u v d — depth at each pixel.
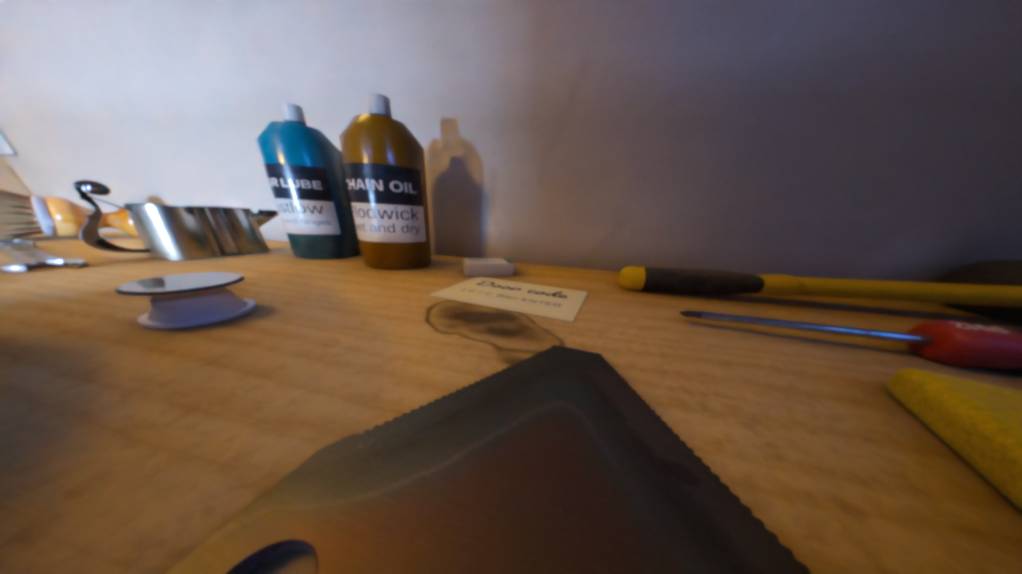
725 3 0.196
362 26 0.256
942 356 0.120
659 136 0.240
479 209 0.310
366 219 0.226
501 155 0.278
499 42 0.237
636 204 0.269
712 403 0.088
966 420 0.072
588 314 0.163
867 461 0.069
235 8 0.274
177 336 0.112
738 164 0.236
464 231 0.327
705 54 0.210
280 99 0.306
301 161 0.236
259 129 0.329
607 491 0.053
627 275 0.216
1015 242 0.217
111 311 0.132
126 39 0.317
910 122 0.201
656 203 0.265
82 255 0.242
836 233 0.242
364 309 0.152
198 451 0.062
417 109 0.277
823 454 0.070
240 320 0.130
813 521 0.054
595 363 0.100
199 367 0.092
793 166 0.228
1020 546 0.052
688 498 0.053
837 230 0.241
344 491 0.051
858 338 0.148
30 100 0.395
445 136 0.283
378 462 0.057
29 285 0.161
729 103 0.220
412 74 0.264
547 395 0.081
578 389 0.085
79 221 0.313
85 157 0.421
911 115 0.200
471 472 0.056
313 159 0.240
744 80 0.212
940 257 0.233
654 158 0.249
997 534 0.053
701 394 0.092
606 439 0.066
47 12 0.325
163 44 0.309
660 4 0.204
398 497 0.050
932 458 0.071
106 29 0.317
